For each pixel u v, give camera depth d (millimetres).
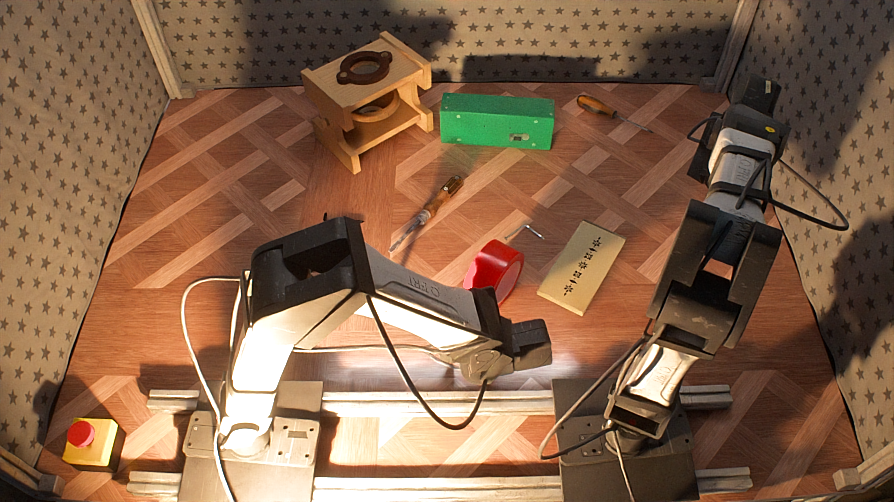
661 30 1359
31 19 918
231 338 762
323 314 621
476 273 1032
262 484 885
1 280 868
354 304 609
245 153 1337
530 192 1266
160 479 892
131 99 1270
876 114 901
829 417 976
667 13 1325
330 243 633
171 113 1420
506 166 1309
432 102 1429
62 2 1002
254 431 810
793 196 1164
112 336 1069
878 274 906
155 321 1089
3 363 869
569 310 1102
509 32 1372
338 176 1293
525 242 1191
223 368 1035
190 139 1366
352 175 1295
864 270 944
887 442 873
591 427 927
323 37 1370
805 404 991
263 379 742
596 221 1221
